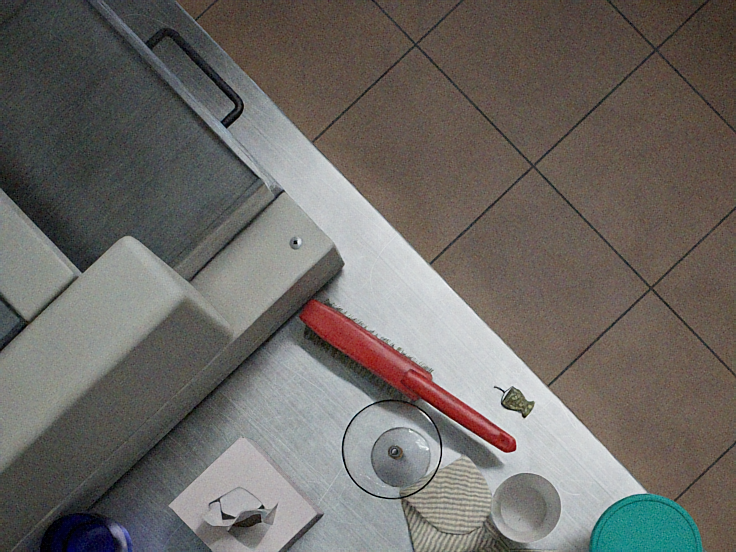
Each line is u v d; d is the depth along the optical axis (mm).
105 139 1558
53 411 1285
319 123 2593
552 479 1683
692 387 2586
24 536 1552
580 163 2593
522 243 2590
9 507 1403
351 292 1686
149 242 1557
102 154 1558
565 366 2586
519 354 2587
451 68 2595
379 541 1681
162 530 1681
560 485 1683
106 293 1285
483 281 2589
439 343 1685
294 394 1684
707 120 2594
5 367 1284
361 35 2596
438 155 2593
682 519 1547
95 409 1357
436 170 2592
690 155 2593
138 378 1385
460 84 2595
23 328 1294
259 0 2597
